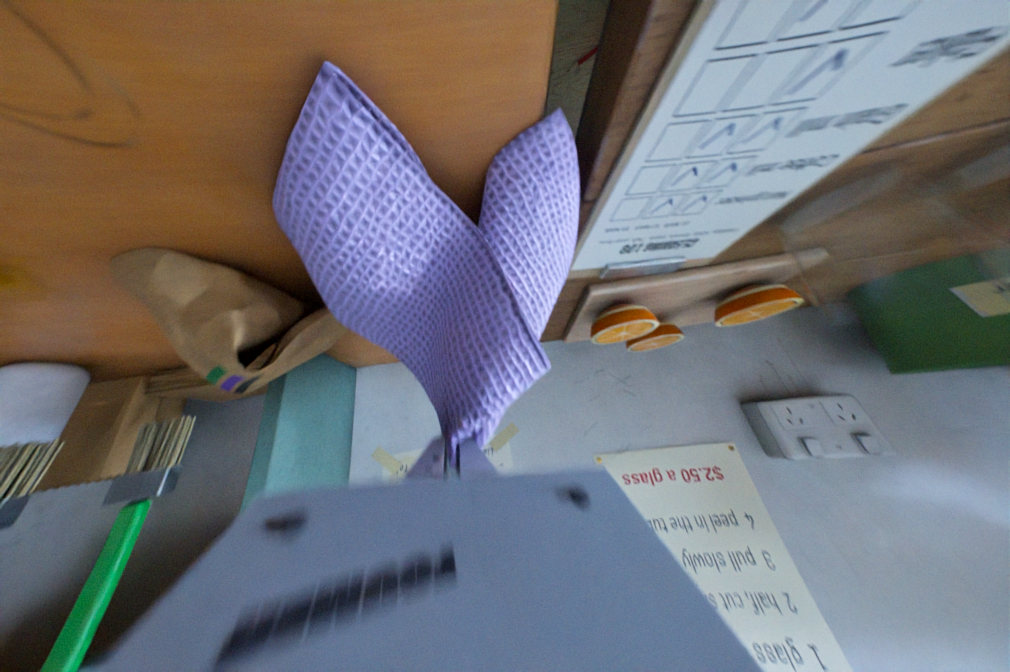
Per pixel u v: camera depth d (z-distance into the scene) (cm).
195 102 12.3
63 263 19.7
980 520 38.9
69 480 34.2
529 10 10.8
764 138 16.7
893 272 39.4
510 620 5.8
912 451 41.5
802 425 39.4
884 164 21.1
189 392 37.7
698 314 40.7
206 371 20.1
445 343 16.9
